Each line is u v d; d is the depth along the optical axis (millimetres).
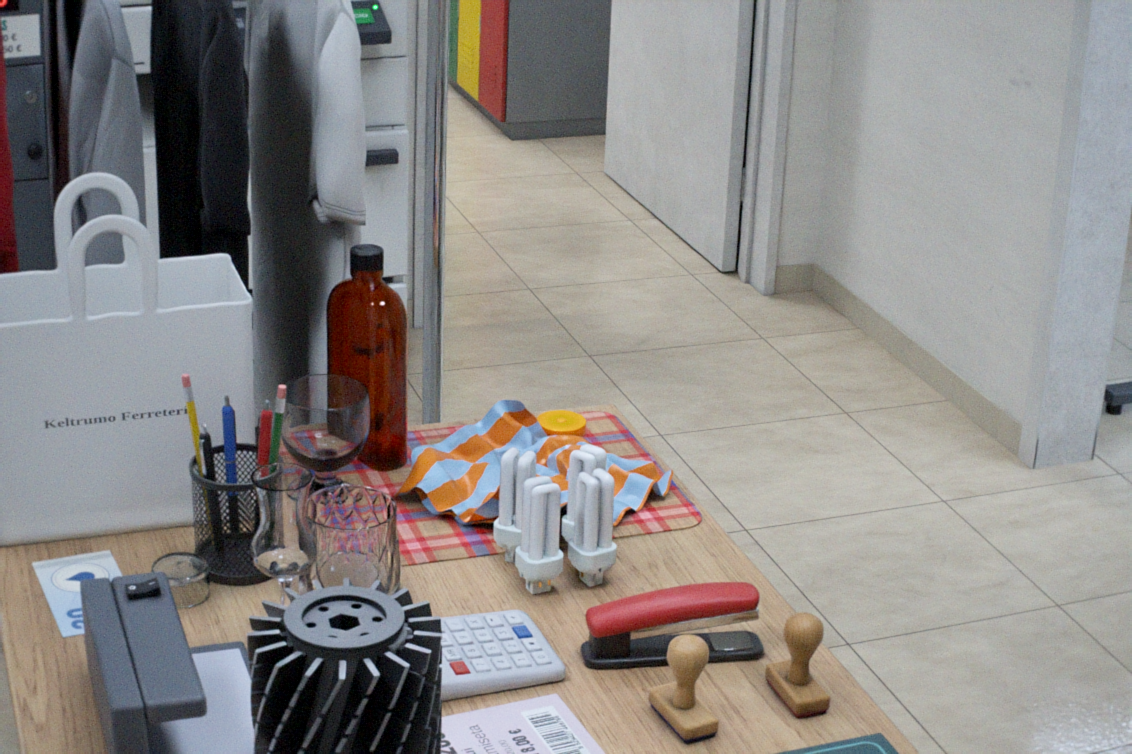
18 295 1715
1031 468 4072
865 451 4127
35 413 1635
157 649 1374
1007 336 4131
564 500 1711
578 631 1591
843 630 3431
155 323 1643
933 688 3258
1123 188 3871
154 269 1624
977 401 4266
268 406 1640
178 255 2118
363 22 3594
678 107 5253
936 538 3768
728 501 3887
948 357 4386
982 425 4255
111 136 1757
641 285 4995
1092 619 3487
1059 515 3876
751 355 4593
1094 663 3342
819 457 4091
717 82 4987
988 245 4169
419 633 951
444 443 1855
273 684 926
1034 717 3177
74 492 1676
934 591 3572
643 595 1546
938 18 4263
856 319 4791
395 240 3847
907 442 4176
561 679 1517
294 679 937
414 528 1741
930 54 4317
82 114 1788
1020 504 3917
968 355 4299
